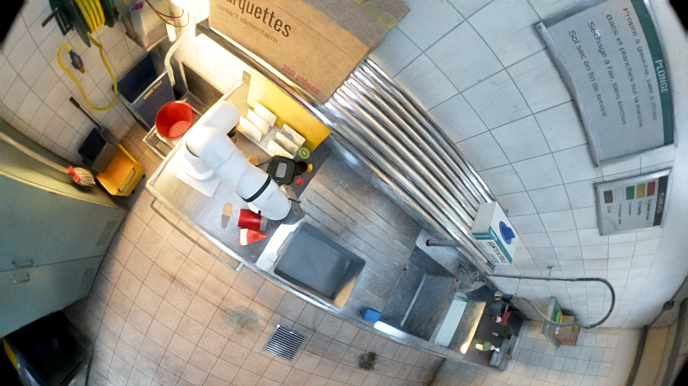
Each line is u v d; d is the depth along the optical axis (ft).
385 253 4.010
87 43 1.151
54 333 1.555
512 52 1.213
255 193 1.632
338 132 1.643
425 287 5.365
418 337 4.120
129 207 4.257
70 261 2.154
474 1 1.059
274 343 5.474
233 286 5.294
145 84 3.773
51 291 1.487
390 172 1.788
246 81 3.196
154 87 3.352
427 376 7.707
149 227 4.483
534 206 2.332
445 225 2.007
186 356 4.281
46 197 1.240
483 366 5.115
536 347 5.354
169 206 2.548
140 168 4.012
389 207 4.181
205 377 4.362
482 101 1.739
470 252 2.160
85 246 2.648
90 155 2.953
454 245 3.806
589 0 0.456
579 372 3.236
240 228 2.994
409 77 1.963
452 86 1.795
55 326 1.754
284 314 5.766
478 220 2.181
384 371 6.852
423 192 1.946
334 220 3.662
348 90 1.728
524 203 2.407
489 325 5.358
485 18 1.124
